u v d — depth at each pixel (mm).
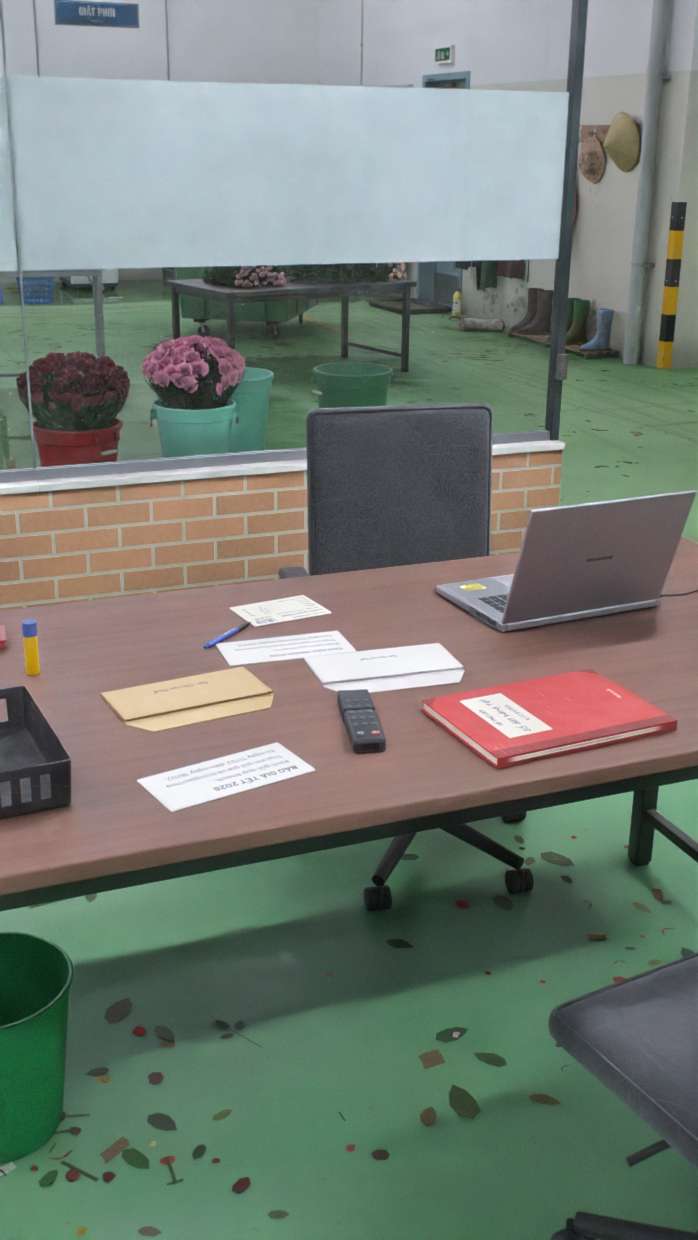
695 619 2291
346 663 2062
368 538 2949
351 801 1644
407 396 8361
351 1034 2388
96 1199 2009
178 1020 2419
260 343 10447
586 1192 2035
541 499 4285
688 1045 1652
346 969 2575
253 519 3930
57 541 3728
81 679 2002
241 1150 2110
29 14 13696
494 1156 2105
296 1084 2259
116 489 3743
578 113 3924
